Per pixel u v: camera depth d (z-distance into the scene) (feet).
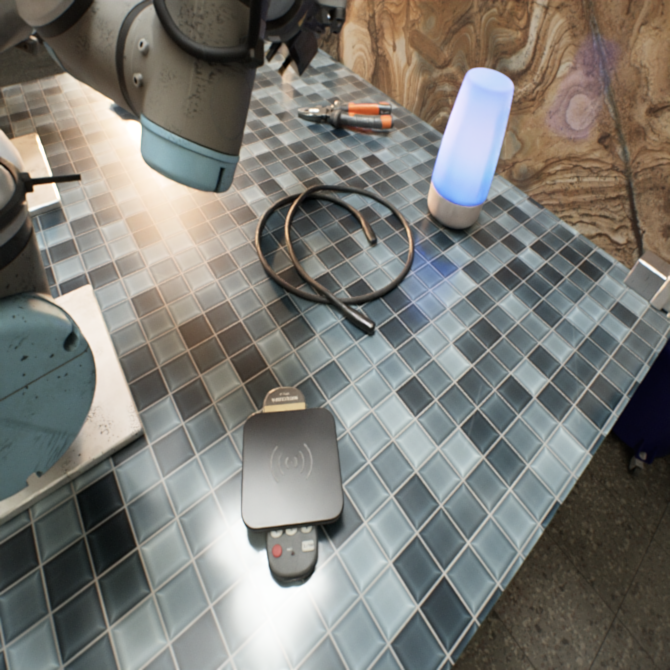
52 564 0.916
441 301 1.562
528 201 2.069
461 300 1.576
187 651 0.848
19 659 0.804
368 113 2.400
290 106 2.456
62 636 0.839
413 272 1.647
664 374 3.803
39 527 0.959
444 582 0.976
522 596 3.551
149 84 0.703
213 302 1.446
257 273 1.556
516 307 1.584
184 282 1.491
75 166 1.870
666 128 1.519
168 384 1.229
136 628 0.862
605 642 3.385
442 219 1.800
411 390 1.303
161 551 0.957
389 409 1.253
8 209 0.501
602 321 1.585
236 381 1.260
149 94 0.705
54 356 0.576
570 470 1.186
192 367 1.274
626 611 3.543
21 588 0.881
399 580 0.970
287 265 1.599
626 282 1.732
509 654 3.281
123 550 0.949
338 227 1.777
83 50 0.783
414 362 1.372
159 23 0.666
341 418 1.218
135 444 1.107
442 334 1.460
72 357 0.604
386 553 1.004
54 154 1.914
